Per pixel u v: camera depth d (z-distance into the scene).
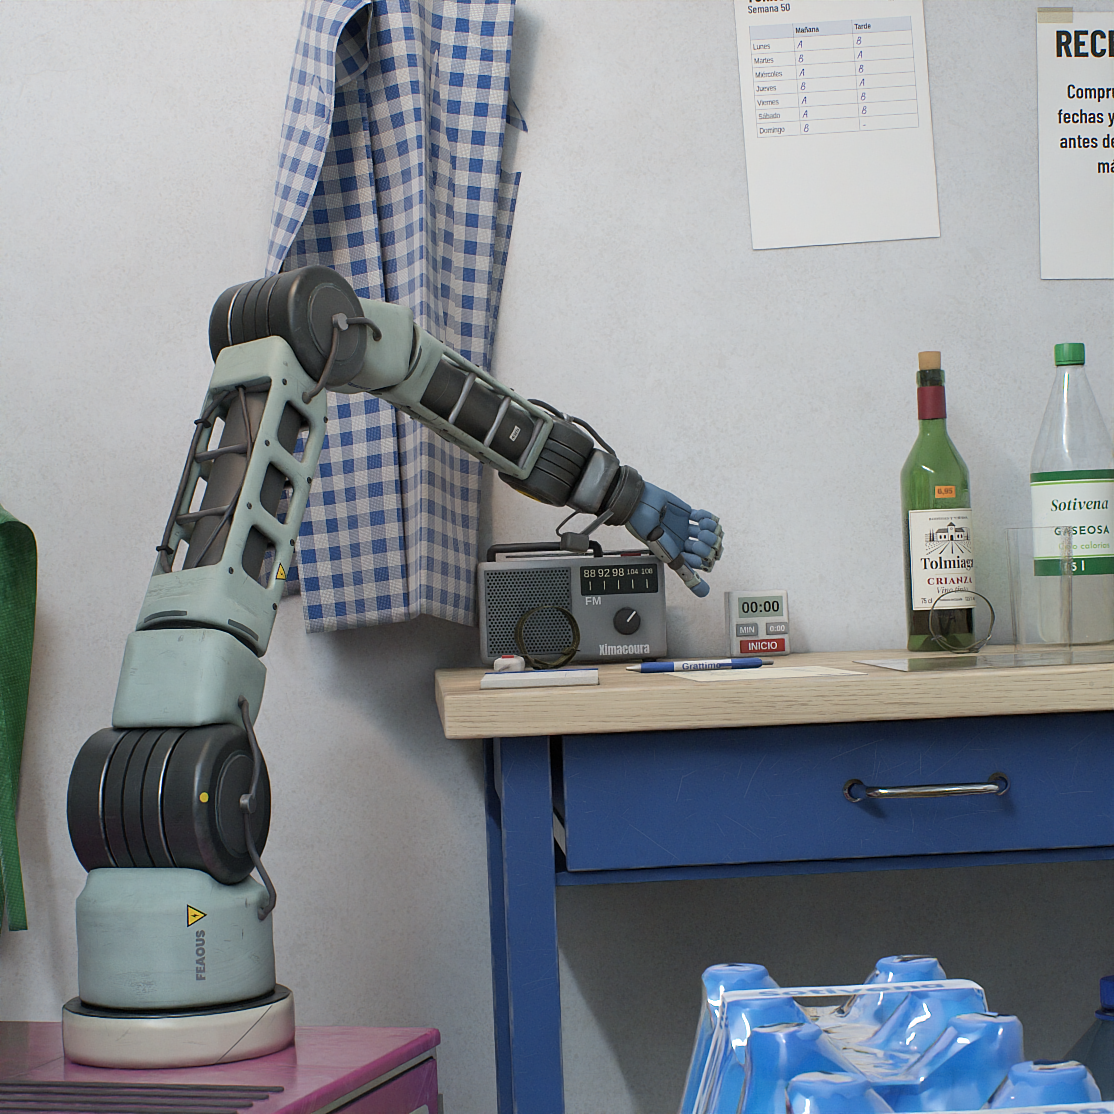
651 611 2.763
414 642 2.849
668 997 2.863
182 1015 2.048
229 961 2.077
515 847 2.260
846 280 2.879
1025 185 2.891
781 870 2.286
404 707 2.848
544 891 2.261
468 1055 2.850
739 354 2.872
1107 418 2.895
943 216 2.886
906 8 2.882
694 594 2.867
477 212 2.825
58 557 2.827
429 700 2.850
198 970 2.063
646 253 2.866
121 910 2.068
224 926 2.075
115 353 2.831
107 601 2.830
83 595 2.828
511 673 2.396
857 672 2.284
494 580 2.763
